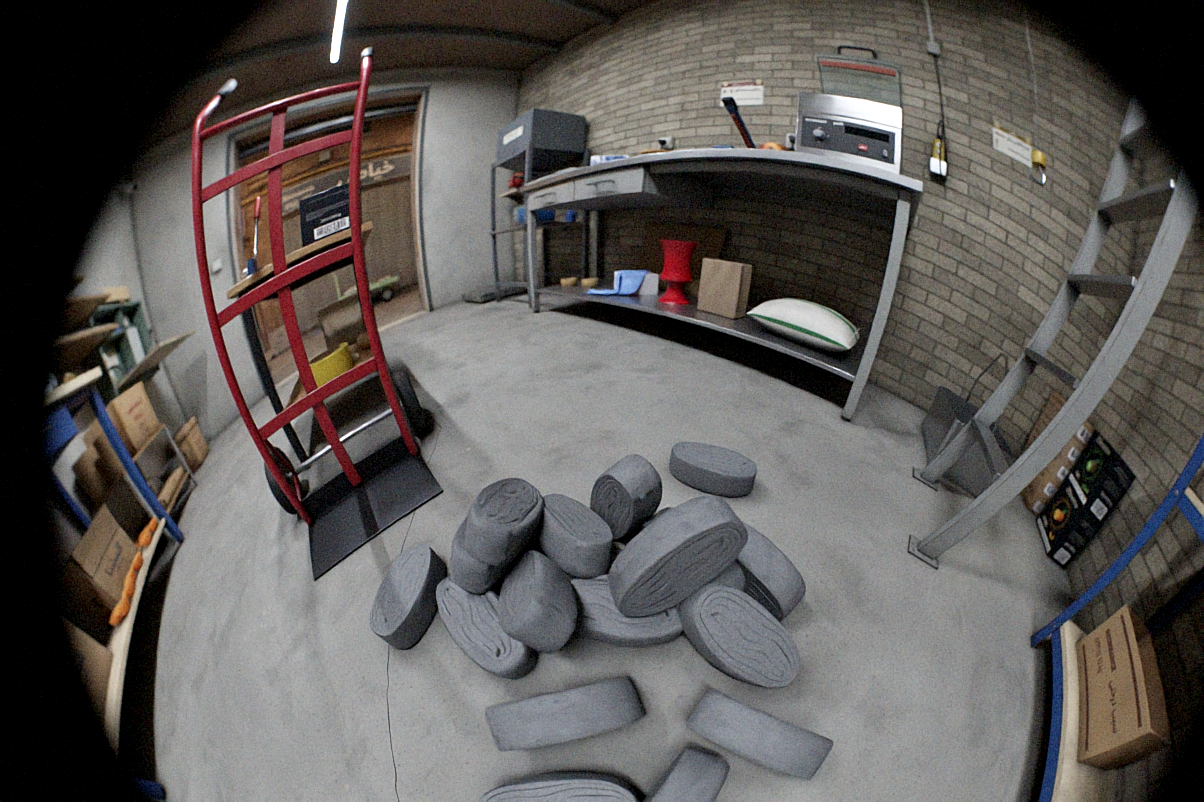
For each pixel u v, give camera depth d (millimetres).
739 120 651
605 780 225
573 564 418
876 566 518
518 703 257
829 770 243
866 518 619
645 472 446
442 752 237
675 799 191
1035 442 269
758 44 444
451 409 877
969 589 440
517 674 336
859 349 1147
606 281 1862
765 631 348
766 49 455
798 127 499
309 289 2473
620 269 1897
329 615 333
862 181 498
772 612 428
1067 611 186
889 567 514
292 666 218
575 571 420
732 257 1410
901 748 235
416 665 329
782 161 589
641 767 274
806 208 1023
